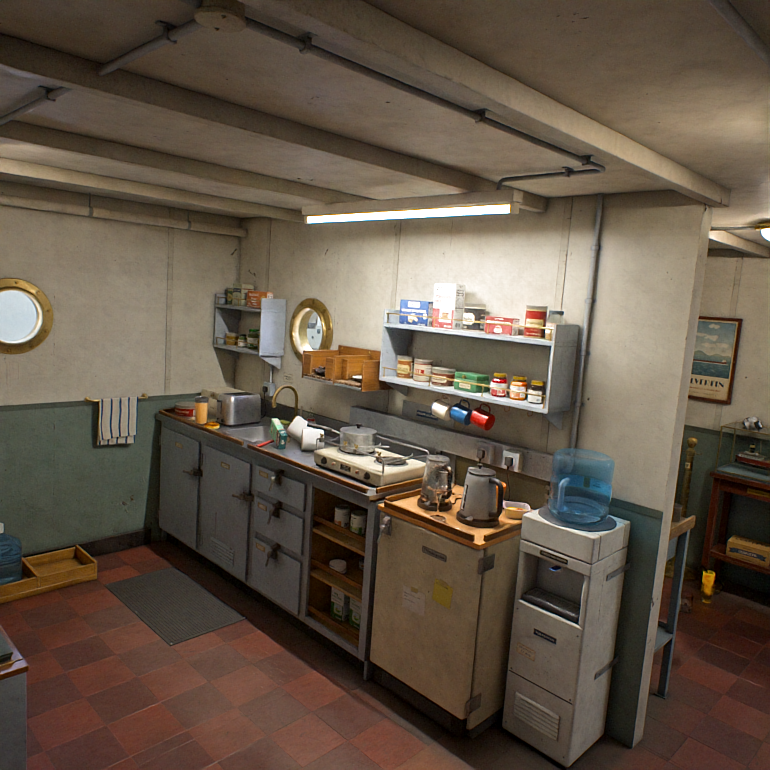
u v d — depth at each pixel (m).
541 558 2.491
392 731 2.625
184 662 3.001
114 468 4.095
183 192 3.319
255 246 4.374
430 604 2.626
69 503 3.926
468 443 3.074
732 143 1.722
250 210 3.614
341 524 3.176
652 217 2.467
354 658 3.053
